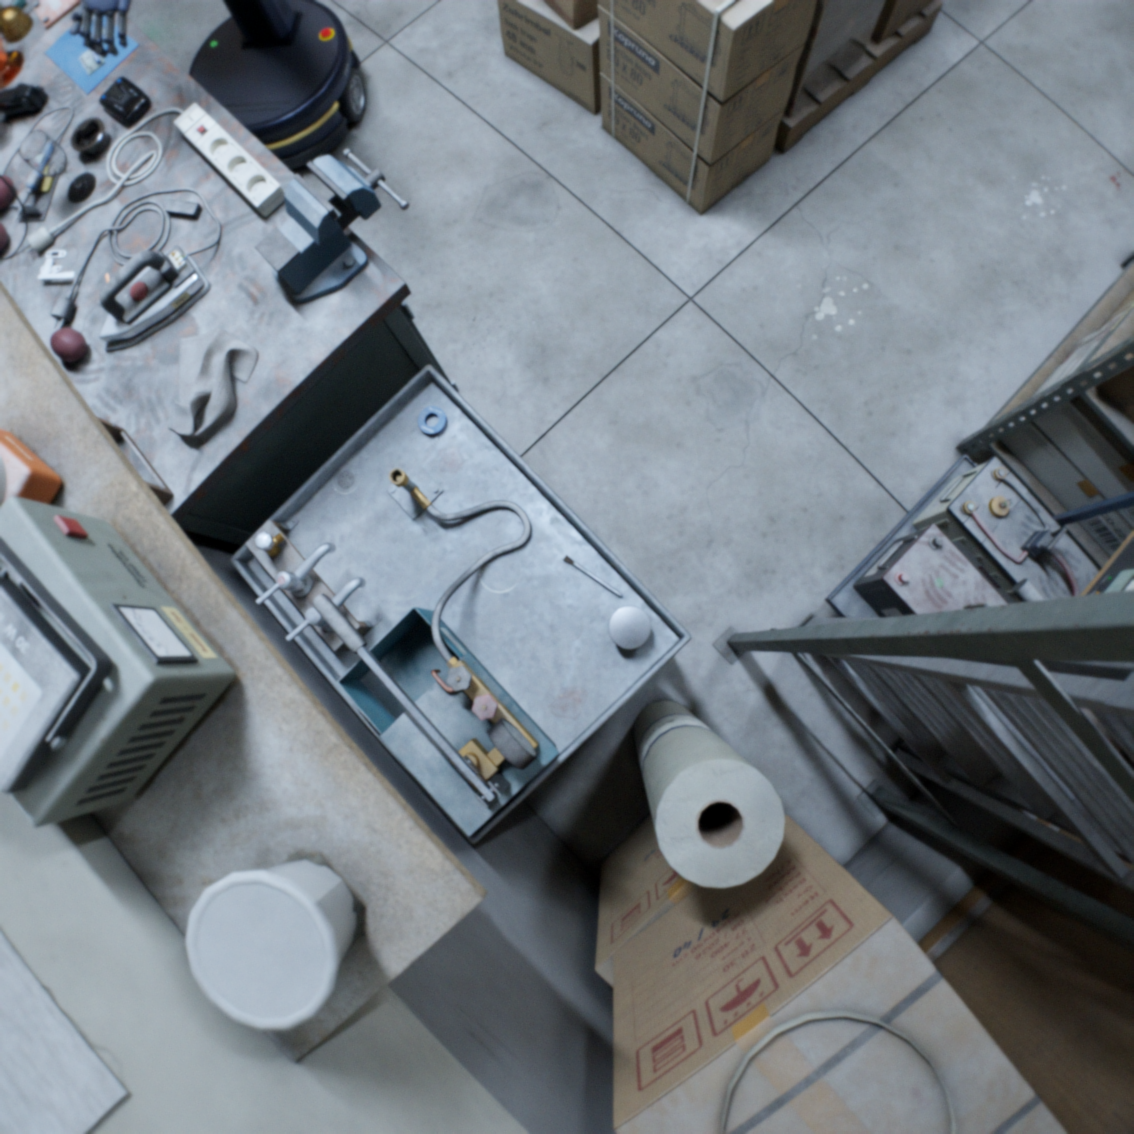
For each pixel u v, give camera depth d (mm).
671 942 1089
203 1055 493
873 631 817
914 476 1903
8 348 645
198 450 1150
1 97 1204
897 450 1913
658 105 1749
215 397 1113
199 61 1919
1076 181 1944
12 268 1223
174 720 537
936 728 1341
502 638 1318
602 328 2007
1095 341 1587
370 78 2151
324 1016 561
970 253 1948
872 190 1988
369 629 1328
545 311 2024
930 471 1901
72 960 462
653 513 1948
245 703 591
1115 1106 773
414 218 2085
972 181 1968
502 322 2031
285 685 590
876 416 1926
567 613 1313
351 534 1358
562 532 1327
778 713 1874
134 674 466
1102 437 1426
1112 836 839
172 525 616
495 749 1138
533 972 1101
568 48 1869
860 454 1920
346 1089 585
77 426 629
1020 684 669
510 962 1066
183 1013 511
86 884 529
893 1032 708
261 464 1290
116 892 551
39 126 1255
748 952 888
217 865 580
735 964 884
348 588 1219
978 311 1931
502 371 2017
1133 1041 830
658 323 1996
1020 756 869
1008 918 1263
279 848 578
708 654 1902
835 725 1859
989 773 1317
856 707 1859
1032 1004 1041
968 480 1594
